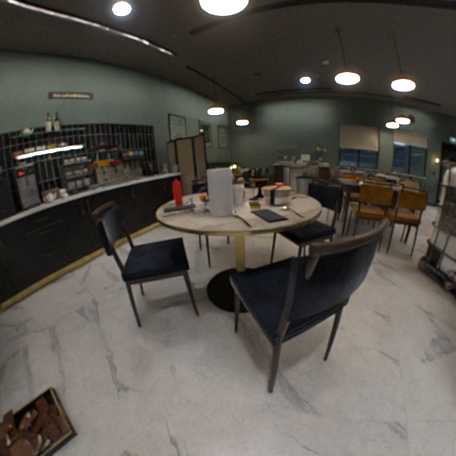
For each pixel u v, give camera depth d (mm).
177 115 3780
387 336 775
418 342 627
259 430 484
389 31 916
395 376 519
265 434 462
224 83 3813
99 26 1025
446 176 869
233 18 1434
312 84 3581
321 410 515
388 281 1249
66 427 308
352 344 815
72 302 1249
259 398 638
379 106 3554
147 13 1100
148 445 392
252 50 2305
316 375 699
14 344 640
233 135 6228
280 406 583
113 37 1352
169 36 1707
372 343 773
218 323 1130
